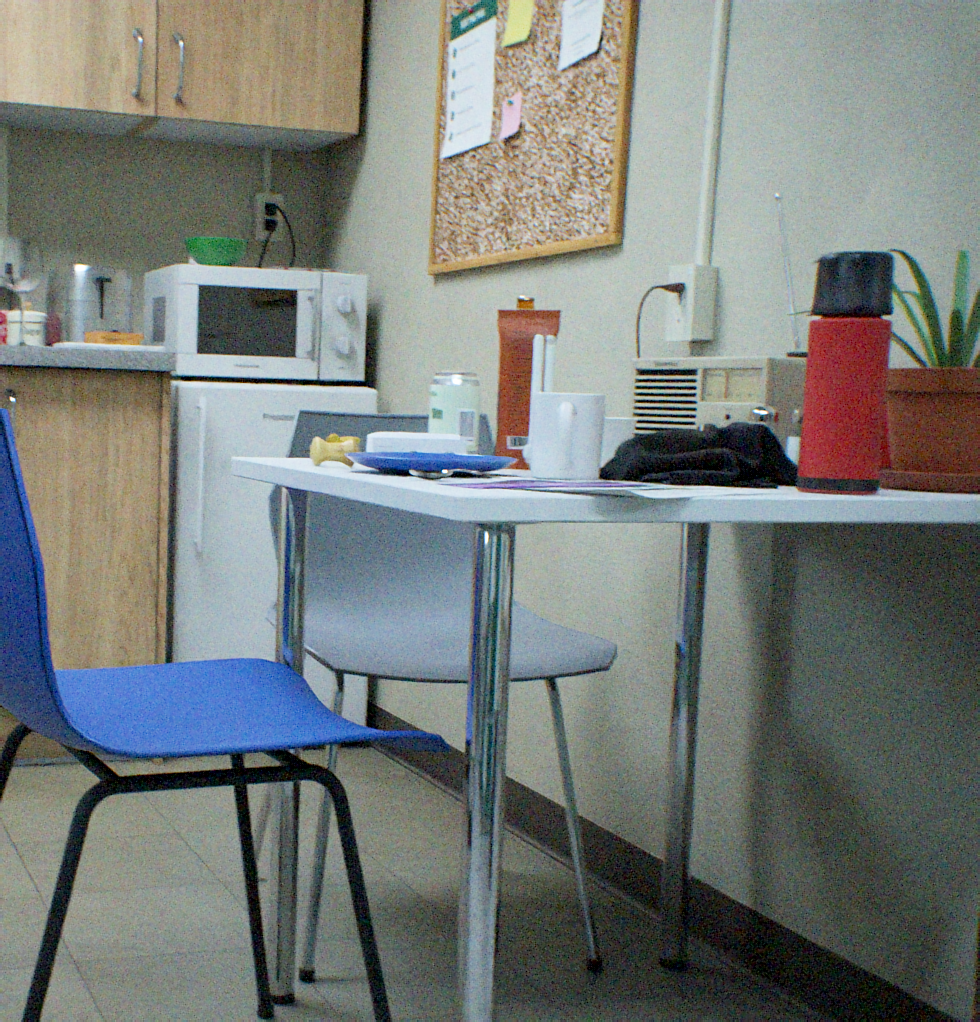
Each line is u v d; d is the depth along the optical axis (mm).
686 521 1490
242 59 3620
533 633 2463
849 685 2103
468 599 2626
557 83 2839
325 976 2248
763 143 2280
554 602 2871
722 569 2371
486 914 1530
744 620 2320
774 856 2261
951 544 1928
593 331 2734
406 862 2805
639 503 1472
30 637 1517
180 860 2775
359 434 2627
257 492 3533
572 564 2806
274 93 3652
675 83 2497
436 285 3372
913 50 1997
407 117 3524
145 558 3411
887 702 2035
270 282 3557
